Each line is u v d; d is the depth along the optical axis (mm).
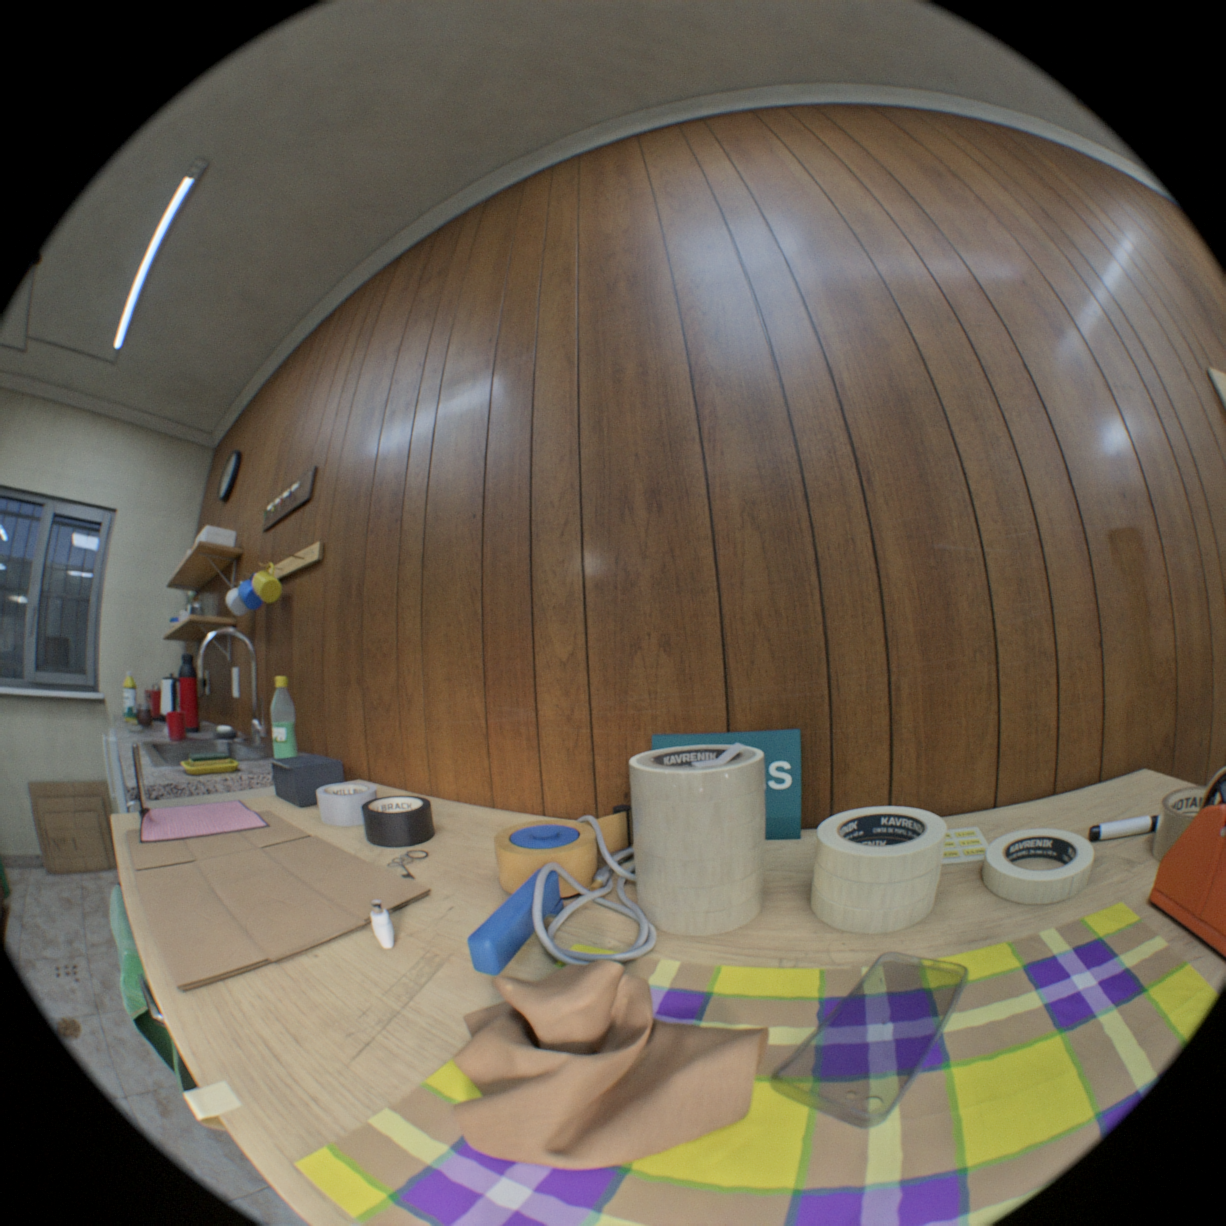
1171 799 139
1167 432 251
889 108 411
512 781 676
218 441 1843
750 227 580
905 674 469
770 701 535
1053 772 364
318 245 932
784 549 541
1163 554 283
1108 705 331
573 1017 147
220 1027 96
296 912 259
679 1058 139
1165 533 278
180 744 841
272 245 817
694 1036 150
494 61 390
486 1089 120
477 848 499
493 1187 61
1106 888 147
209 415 1636
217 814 450
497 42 314
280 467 1198
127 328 659
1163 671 279
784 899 330
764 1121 100
